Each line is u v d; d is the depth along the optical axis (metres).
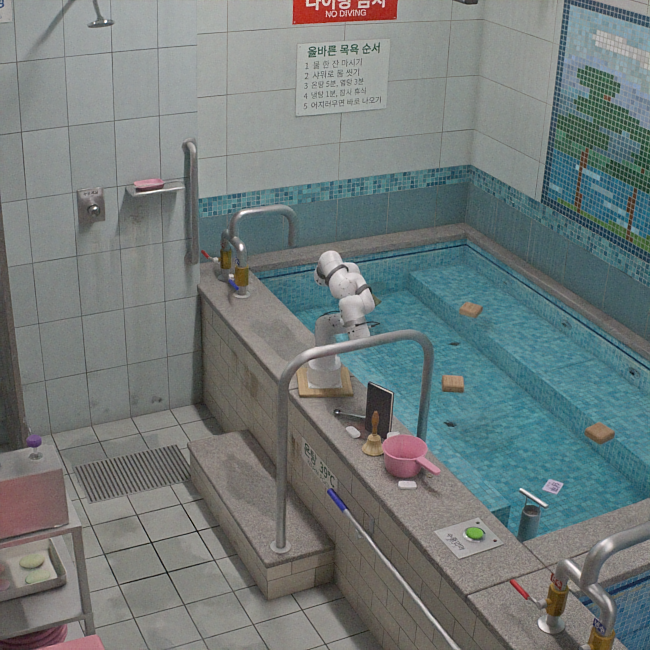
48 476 2.654
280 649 3.559
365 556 3.574
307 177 5.007
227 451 4.322
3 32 3.812
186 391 4.967
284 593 3.811
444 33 4.984
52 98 4.027
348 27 4.737
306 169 4.984
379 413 3.599
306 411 3.783
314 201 5.083
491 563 3.038
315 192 5.063
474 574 2.991
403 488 3.363
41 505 2.683
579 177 4.610
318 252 5.114
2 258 3.716
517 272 5.109
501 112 5.073
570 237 4.758
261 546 3.771
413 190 5.326
